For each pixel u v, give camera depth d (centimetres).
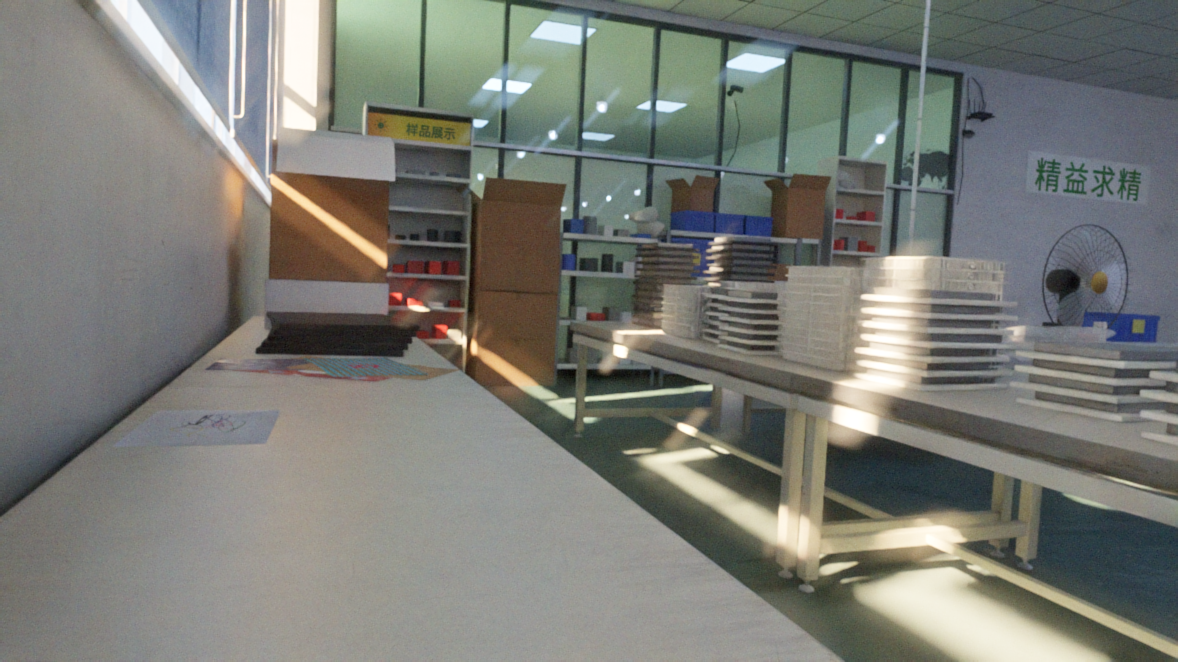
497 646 58.5
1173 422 156.2
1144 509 147.4
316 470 105.8
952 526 275.8
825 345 271.5
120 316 149.5
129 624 59.1
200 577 68.5
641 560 77.8
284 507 89.2
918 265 234.6
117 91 143.0
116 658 54.1
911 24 777.7
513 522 87.7
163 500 89.6
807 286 282.2
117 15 131.8
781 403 263.3
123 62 146.7
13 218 96.2
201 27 200.6
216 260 286.0
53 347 112.0
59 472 99.3
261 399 158.1
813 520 252.4
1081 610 214.0
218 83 235.6
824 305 272.0
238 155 448.6
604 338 423.3
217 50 231.5
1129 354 186.7
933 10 736.3
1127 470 149.2
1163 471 142.9
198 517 84.3
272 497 92.7
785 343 295.6
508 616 63.7
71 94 117.0
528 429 140.7
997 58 875.1
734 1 737.9
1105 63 874.0
